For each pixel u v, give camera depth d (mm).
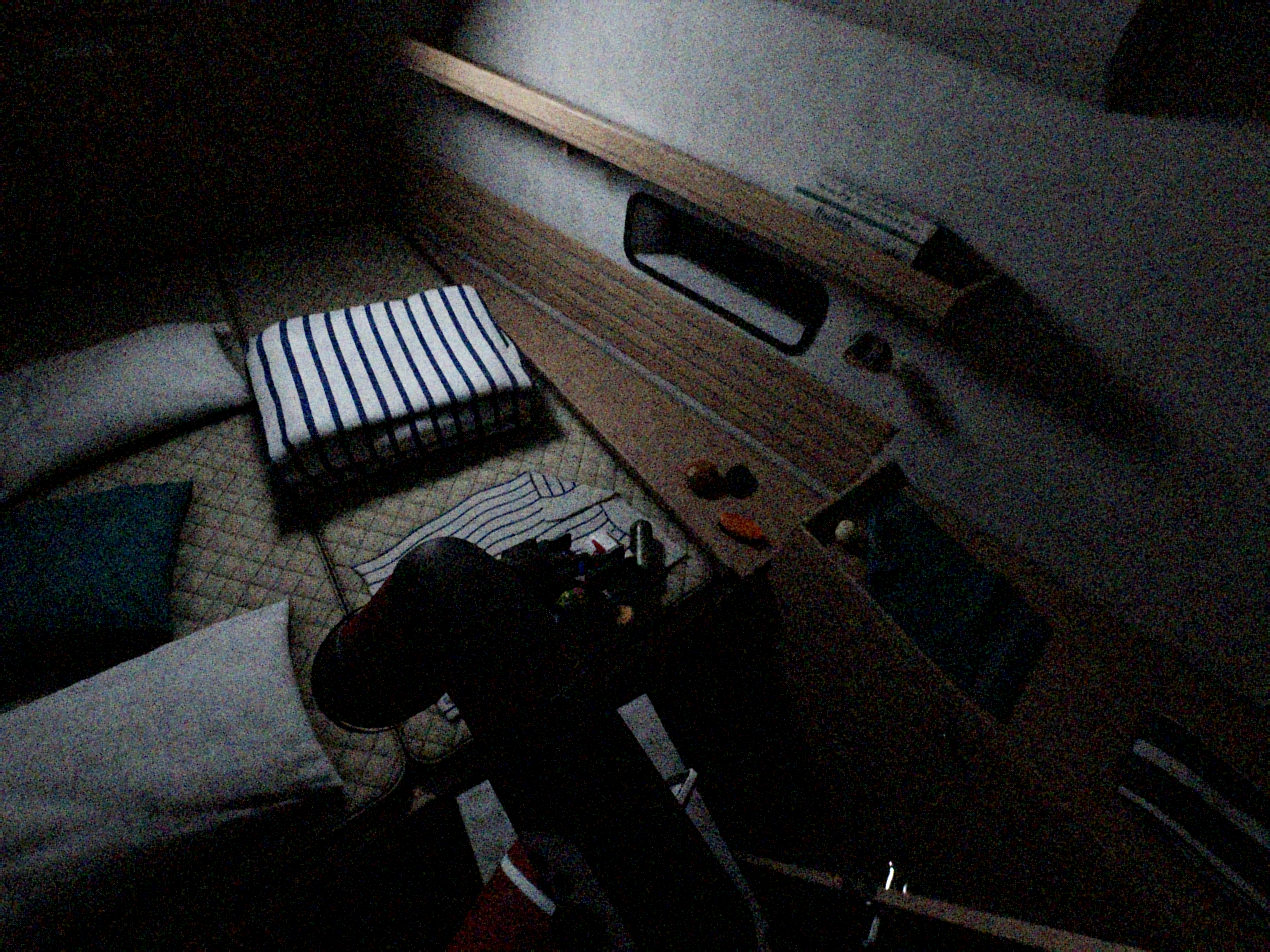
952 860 1024
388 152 1630
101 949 654
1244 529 744
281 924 909
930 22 587
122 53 1196
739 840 1433
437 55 1043
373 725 348
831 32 708
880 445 1106
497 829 851
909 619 908
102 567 860
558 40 996
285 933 1019
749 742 1598
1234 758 829
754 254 1014
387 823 834
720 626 1528
